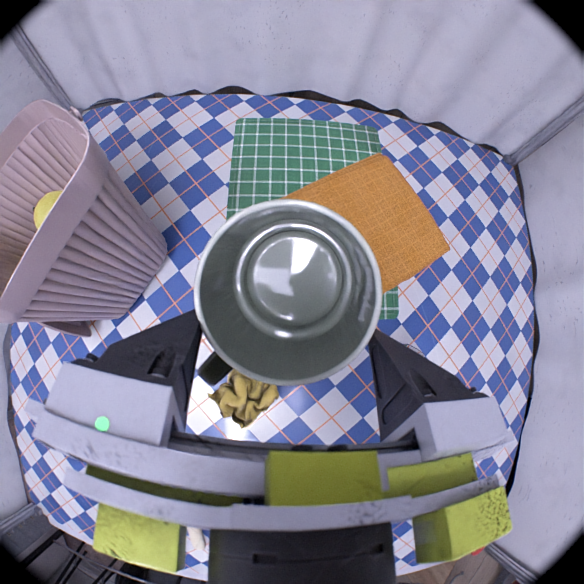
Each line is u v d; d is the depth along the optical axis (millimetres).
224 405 412
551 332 452
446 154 534
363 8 283
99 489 51
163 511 53
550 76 249
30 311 195
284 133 509
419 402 96
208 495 66
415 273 468
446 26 275
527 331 490
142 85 475
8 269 247
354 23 322
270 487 56
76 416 64
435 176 522
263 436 434
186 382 106
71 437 58
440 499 64
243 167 493
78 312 286
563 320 413
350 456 64
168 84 477
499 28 217
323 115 524
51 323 297
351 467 62
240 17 328
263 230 182
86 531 364
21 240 291
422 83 435
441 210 510
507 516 52
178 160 491
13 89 267
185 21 315
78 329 379
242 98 521
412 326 474
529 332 490
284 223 181
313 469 61
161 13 286
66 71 358
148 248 363
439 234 485
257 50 399
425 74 409
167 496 62
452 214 511
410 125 538
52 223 167
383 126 531
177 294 458
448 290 488
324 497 55
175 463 63
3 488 282
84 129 169
